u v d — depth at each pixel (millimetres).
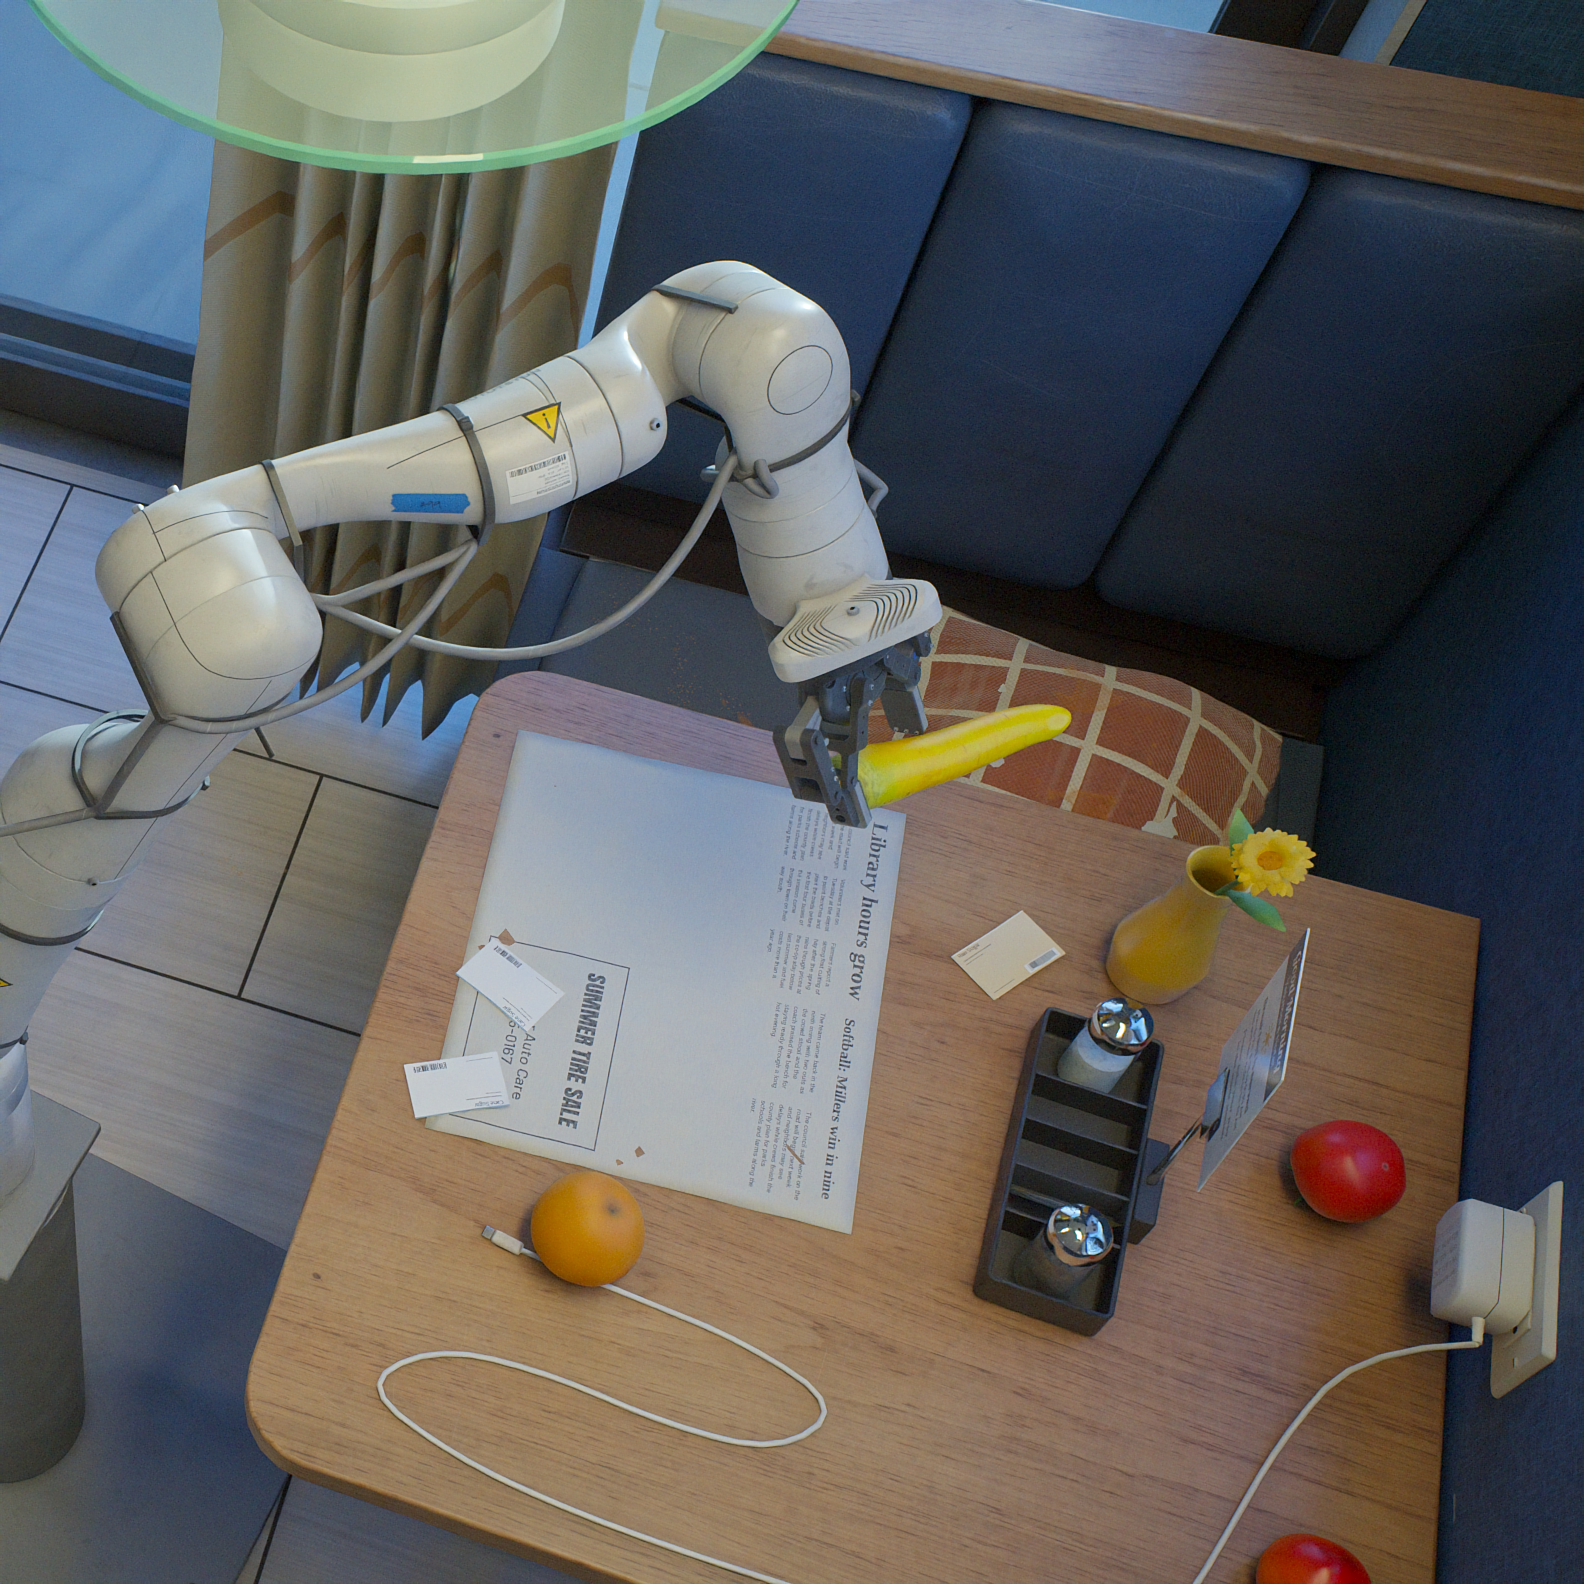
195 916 2587
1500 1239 1491
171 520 1226
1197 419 1989
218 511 1231
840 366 1278
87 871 1372
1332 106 1788
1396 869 1953
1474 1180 1624
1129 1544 1508
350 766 2687
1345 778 2157
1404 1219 1619
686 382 1308
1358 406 1910
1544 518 1886
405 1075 1663
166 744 1263
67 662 2758
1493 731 1842
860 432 2114
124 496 2883
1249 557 2068
